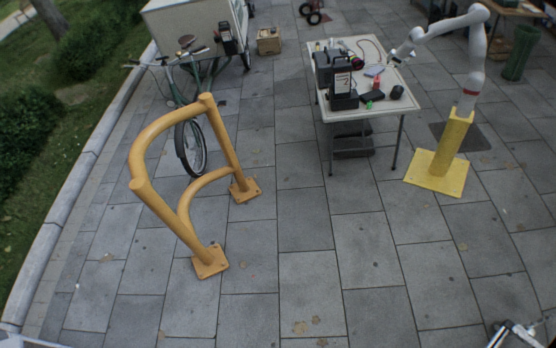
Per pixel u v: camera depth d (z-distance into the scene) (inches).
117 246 92.54
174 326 72.51
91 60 171.28
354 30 164.28
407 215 81.82
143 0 241.32
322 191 92.79
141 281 82.76
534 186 79.16
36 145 131.17
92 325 75.73
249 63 153.77
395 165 91.72
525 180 81.14
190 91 149.38
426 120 105.54
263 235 85.99
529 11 97.35
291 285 74.73
